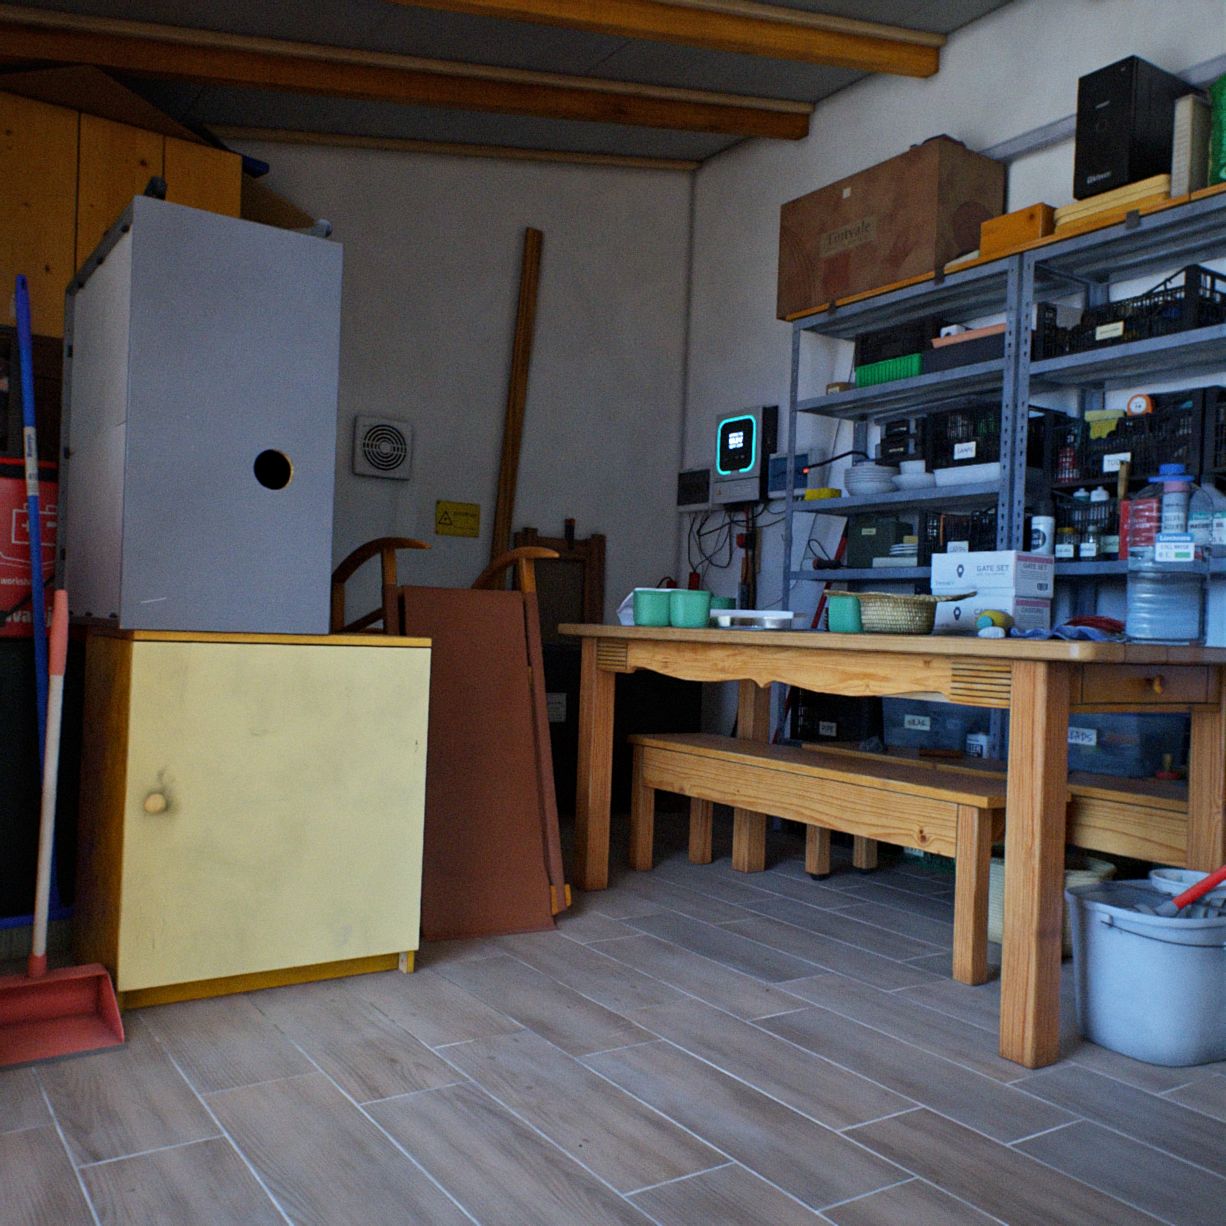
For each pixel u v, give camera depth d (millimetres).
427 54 3888
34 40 3286
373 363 4714
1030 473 3690
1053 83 3955
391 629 2950
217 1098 1799
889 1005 2372
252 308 2217
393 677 2403
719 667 2827
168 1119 1720
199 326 2163
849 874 3658
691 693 4814
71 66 3370
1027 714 2077
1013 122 4084
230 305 2194
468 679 3007
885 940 2879
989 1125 1809
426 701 2446
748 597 5131
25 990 2093
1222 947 2067
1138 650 2039
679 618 3006
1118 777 2980
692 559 5523
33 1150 1612
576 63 4132
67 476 2729
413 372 4813
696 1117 1790
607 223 5347
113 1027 2060
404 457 4755
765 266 5157
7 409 2762
